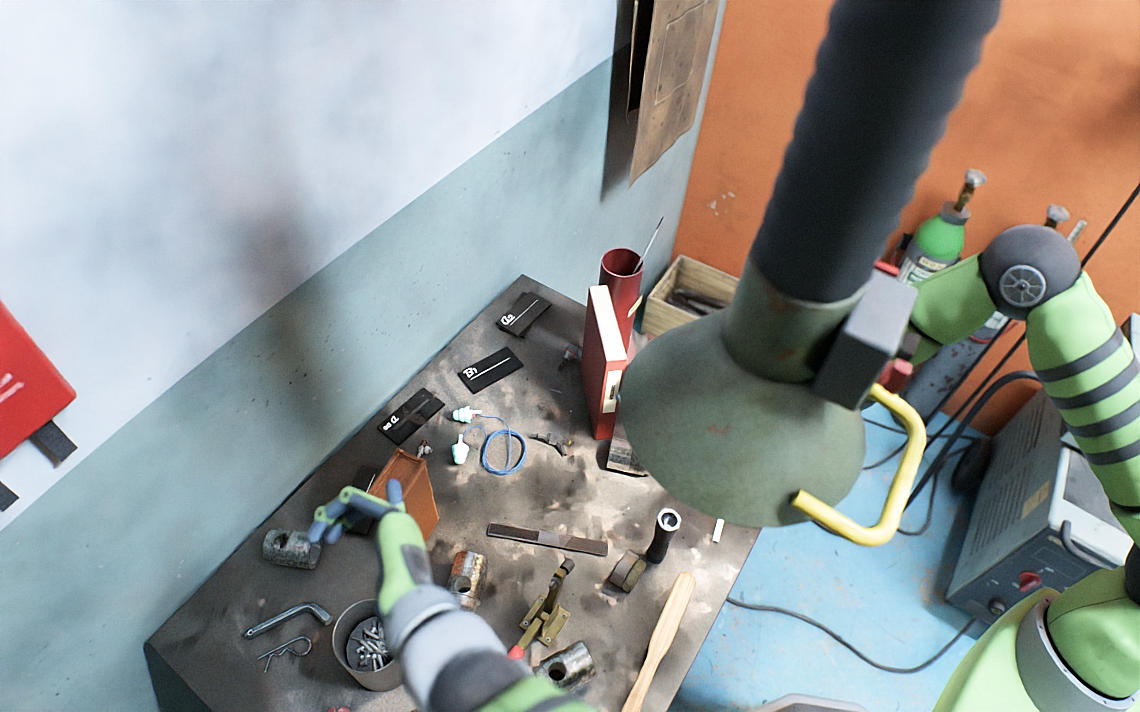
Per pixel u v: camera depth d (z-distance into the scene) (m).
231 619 0.959
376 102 0.874
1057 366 0.622
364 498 0.603
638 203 1.963
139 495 0.825
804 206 0.457
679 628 0.971
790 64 1.821
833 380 0.543
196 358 0.812
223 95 0.675
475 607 0.953
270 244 0.833
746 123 2.026
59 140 0.548
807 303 0.506
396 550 0.543
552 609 0.942
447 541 1.052
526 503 1.098
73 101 0.543
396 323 1.163
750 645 1.760
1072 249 0.610
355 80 0.824
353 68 0.812
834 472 0.623
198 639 0.936
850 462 0.640
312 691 0.899
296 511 1.078
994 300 0.650
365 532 1.050
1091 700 0.652
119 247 0.652
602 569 1.028
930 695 1.665
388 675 0.848
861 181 0.415
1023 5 1.373
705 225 2.383
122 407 0.744
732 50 1.896
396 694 0.902
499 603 0.990
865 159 0.406
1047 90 1.456
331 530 0.633
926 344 0.725
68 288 0.621
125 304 0.688
